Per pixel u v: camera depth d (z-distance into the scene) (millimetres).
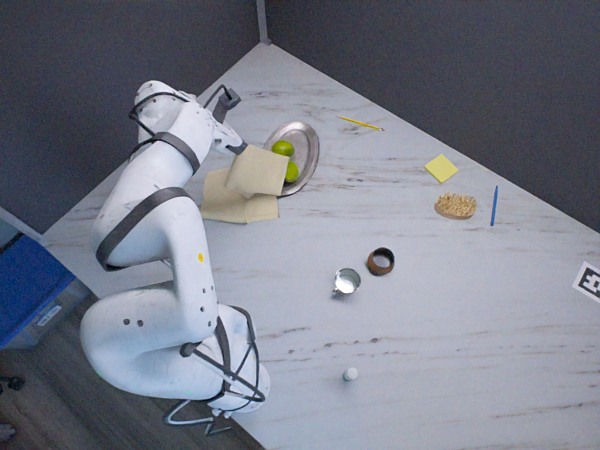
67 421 1675
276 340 1068
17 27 819
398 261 1160
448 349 1060
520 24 901
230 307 726
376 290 1125
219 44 1337
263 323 1086
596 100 919
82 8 903
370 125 1348
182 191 545
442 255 1168
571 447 969
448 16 994
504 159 1216
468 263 1158
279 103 1394
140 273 1142
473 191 1255
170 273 1143
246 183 1081
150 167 612
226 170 1274
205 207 1214
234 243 1181
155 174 607
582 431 983
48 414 1686
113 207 536
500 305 1109
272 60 1476
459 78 1105
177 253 498
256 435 976
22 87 896
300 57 1464
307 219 1213
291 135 1338
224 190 1246
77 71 981
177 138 640
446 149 1319
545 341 1070
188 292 494
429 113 1269
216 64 1383
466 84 1105
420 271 1148
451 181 1269
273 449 964
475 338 1072
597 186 1083
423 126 1328
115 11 971
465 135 1243
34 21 838
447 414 997
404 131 1348
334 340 1069
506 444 971
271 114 1375
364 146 1322
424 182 1267
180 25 1158
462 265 1156
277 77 1442
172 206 514
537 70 954
